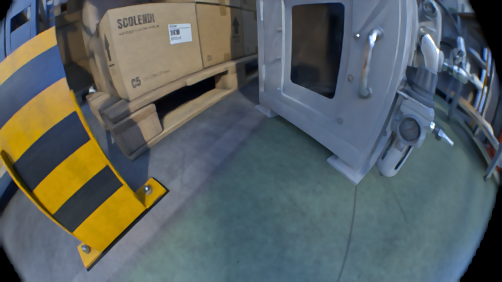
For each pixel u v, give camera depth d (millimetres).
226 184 319
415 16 97
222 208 273
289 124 490
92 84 1141
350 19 182
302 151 384
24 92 53
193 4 440
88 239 144
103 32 280
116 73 345
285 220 243
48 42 67
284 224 237
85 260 132
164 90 440
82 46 881
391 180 262
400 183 247
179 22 430
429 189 195
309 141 415
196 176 340
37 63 62
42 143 90
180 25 437
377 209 218
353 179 282
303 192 287
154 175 344
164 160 387
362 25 162
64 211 115
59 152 116
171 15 392
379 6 118
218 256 198
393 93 168
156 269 169
